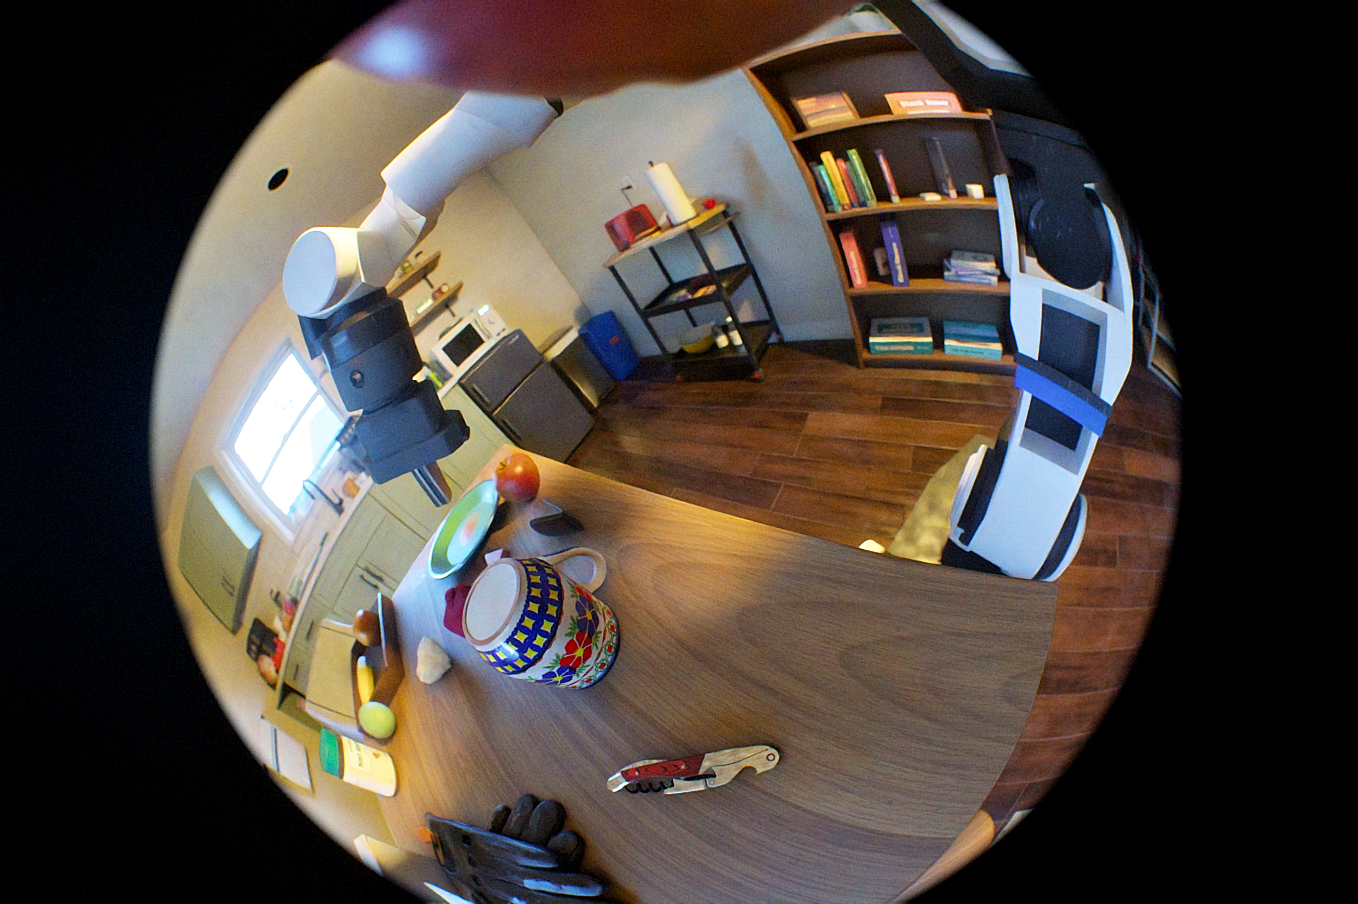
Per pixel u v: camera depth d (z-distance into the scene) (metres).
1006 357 0.792
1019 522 0.185
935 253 0.882
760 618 0.183
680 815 0.100
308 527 1.139
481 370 1.578
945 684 0.091
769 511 1.103
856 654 0.136
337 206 0.822
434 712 0.221
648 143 1.183
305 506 1.172
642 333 2.489
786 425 1.345
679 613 0.214
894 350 1.163
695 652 0.187
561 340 2.112
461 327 1.550
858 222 1.015
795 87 0.640
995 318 0.857
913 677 0.107
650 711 0.166
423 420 0.229
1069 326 0.111
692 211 1.157
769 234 1.335
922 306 1.107
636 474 1.632
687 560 0.244
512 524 0.412
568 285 2.442
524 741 0.173
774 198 1.163
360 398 0.176
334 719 0.243
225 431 0.561
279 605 0.787
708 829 0.087
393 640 0.343
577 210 1.767
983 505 0.228
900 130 0.564
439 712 0.220
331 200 0.722
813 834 0.062
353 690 0.259
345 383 0.165
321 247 0.095
